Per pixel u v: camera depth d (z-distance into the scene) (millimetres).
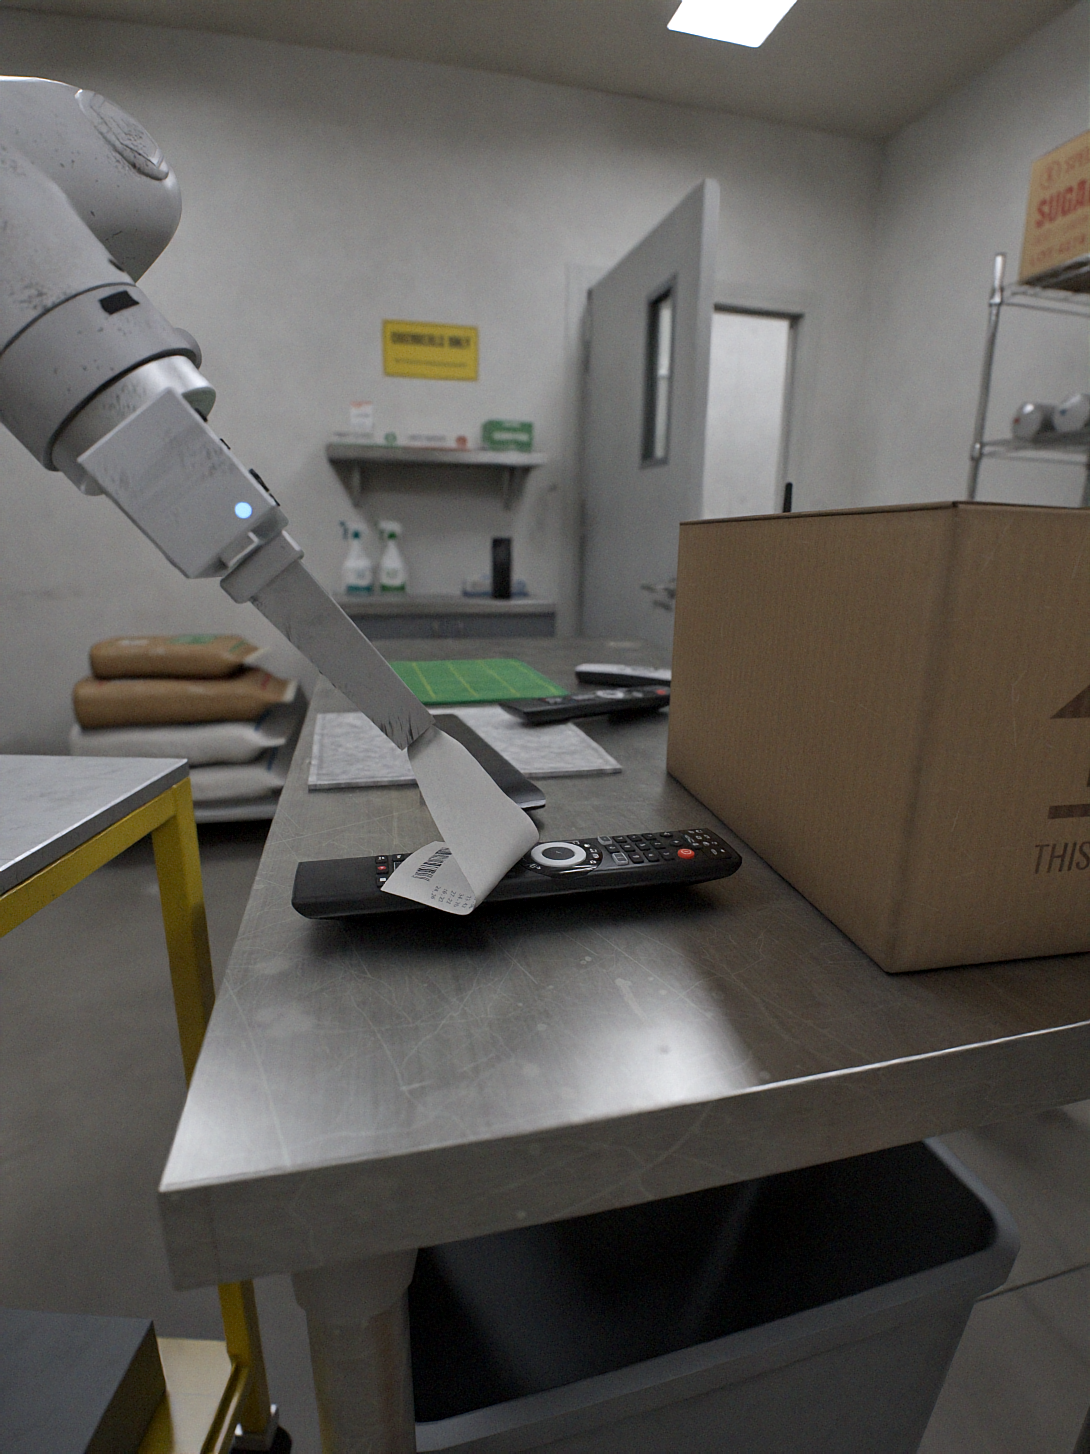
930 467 2776
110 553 2600
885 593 307
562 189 2665
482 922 354
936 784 293
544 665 1112
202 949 670
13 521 2501
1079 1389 936
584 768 588
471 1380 720
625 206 2730
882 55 2359
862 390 3132
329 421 2669
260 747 2446
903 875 302
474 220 2621
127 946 1988
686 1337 791
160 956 1944
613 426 2613
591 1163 237
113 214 293
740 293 2905
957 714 286
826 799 357
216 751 2429
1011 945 321
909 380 2857
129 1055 1562
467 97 2518
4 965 1879
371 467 2742
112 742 2348
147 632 2692
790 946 336
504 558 2576
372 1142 221
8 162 243
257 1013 282
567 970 315
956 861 304
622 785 561
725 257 2864
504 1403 420
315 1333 273
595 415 2784
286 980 304
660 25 2256
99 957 1930
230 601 2736
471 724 723
